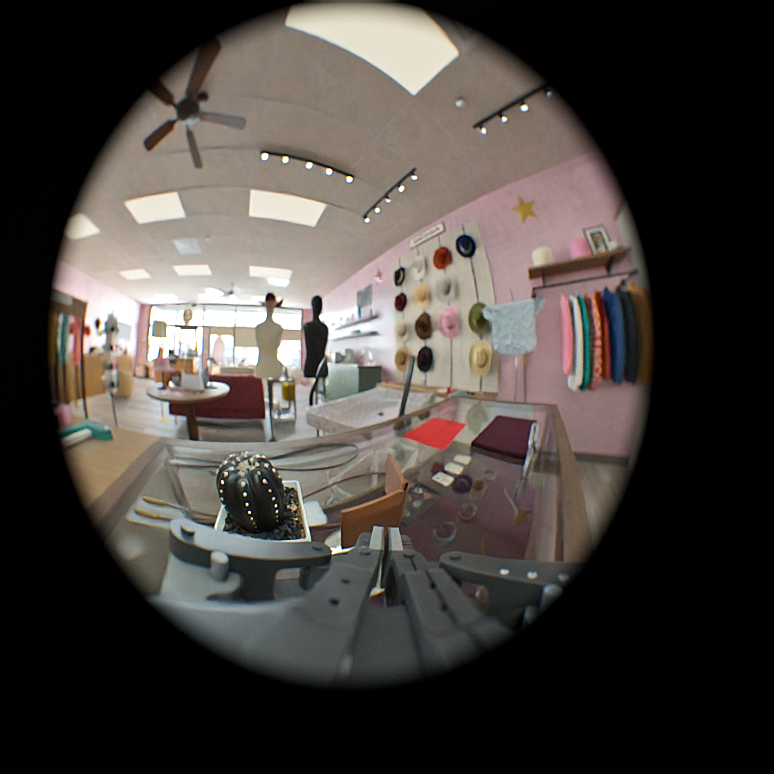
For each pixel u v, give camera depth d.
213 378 2.042
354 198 2.027
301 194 1.871
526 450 0.172
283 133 0.905
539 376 1.044
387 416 1.192
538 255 0.838
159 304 4.237
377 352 3.741
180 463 0.158
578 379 0.443
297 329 7.833
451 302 2.176
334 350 5.694
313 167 1.445
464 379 1.976
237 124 0.503
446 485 0.426
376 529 0.068
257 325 1.861
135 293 2.585
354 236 2.977
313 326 1.970
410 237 2.829
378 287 3.720
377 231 2.801
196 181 0.991
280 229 2.576
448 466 0.530
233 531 0.060
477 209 1.577
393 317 3.316
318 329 1.989
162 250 1.779
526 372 1.205
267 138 0.906
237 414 2.230
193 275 3.274
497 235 1.408
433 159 1.187
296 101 0.586
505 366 1.469
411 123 0.811
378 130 0.961
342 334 5.212
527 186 0.782
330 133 1.005
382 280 3.601
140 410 1.377
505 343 1.253
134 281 2.022
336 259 3.843
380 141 1.094
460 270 1.999
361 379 3.337
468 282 1.904
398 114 0.740
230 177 1.219
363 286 4.250
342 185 1.780
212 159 0.844
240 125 0.525
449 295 2.148
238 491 0.067
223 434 1.933
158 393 0.774
